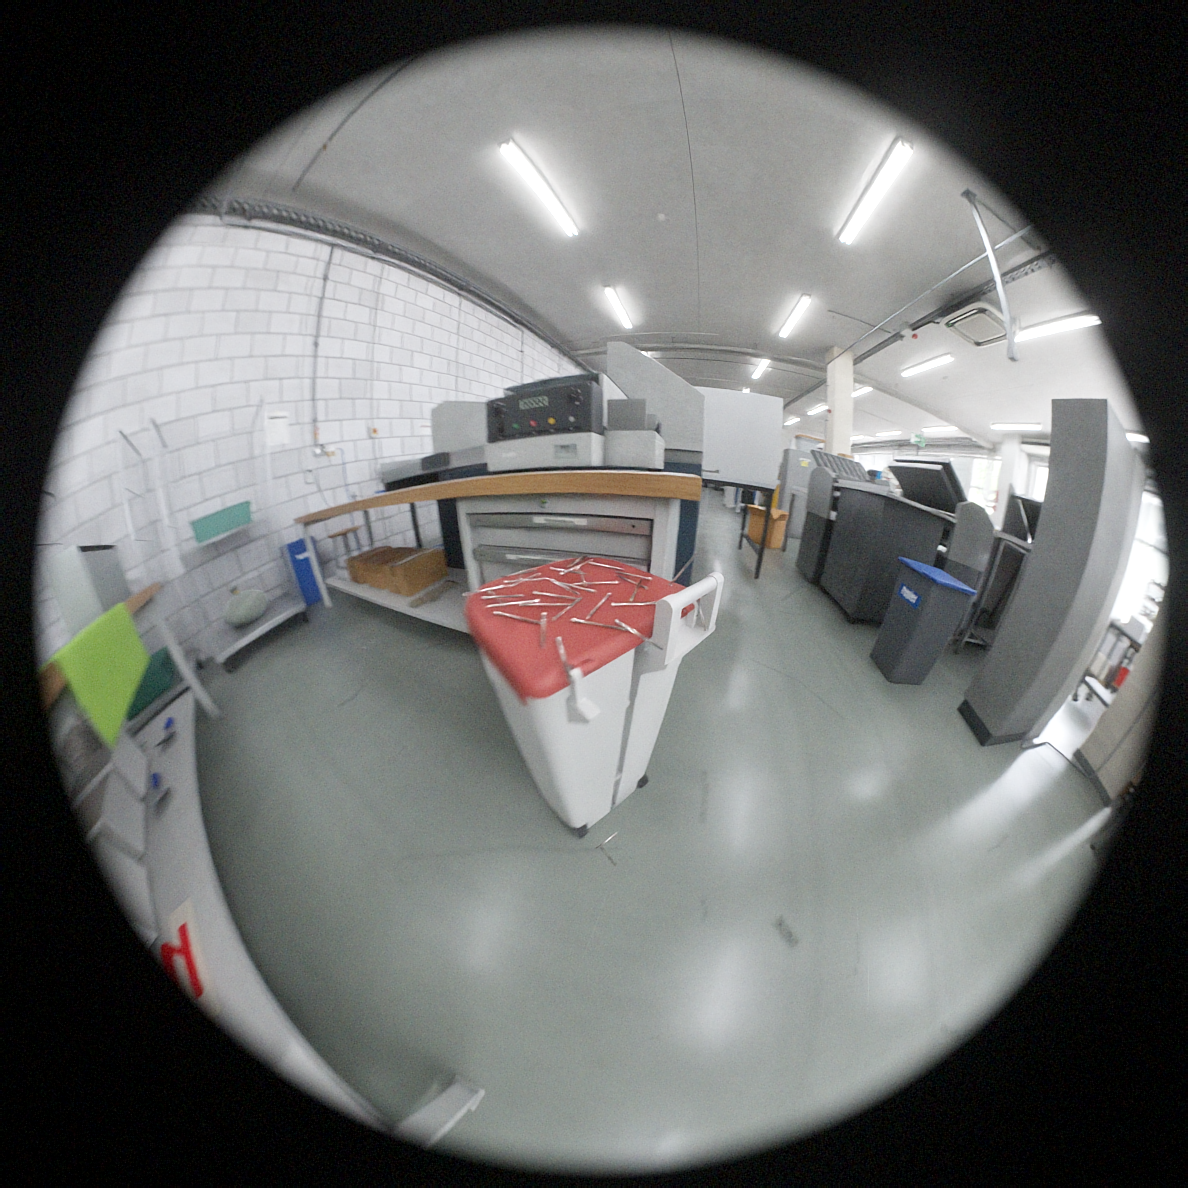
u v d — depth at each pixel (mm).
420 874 369
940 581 591
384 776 587
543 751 327
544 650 282
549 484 562
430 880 364
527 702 272
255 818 255
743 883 378
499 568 777
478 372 3142
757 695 946
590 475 528
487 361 3214
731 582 1947
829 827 437
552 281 2489
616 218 1234
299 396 1100
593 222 1303
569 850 495
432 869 391
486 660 378
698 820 553
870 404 4502
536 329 3984
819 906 262
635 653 362
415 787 585
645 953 266
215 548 759
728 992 152
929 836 251
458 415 1334
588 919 342
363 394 1722
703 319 3412
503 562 763
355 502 816
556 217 1151
